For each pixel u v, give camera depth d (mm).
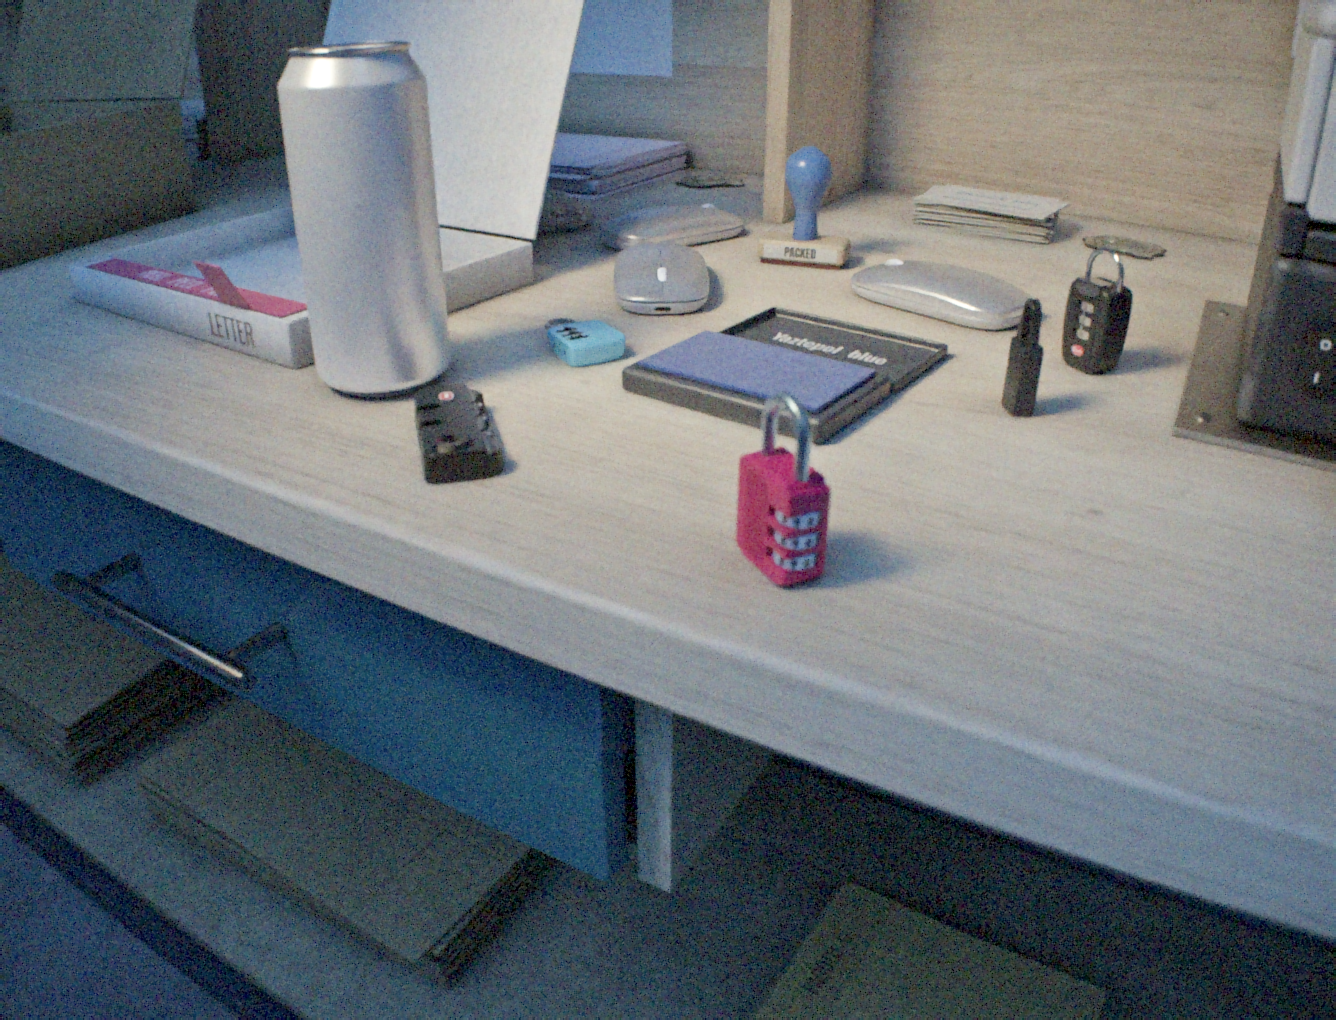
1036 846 1162
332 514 381
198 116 1128
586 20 1008
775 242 676
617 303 606
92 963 1186
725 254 709
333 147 413
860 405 447
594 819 424
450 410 430
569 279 654
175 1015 1128
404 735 476
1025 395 449
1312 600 318
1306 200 384
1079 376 501
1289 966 948
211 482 419
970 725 271
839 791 1216
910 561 345
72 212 769
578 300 612
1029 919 1032
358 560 384
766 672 299
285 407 469
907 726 280
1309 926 237
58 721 1152
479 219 658
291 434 441
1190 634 304
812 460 415
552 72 623
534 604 341
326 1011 938
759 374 461
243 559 488
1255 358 419
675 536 361
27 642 1288
